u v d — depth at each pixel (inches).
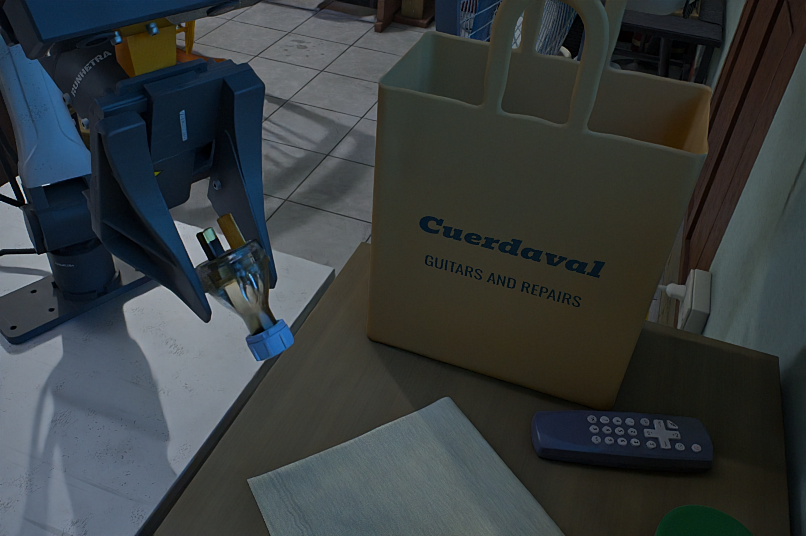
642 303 22.89
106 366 28.31
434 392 26.41
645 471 24.30
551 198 21.89
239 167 16.09
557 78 24.65
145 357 28.81
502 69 20.09
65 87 16.03
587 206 21.63
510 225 22.97
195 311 16.24
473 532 21.92
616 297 23.16
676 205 20.58
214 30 127.64
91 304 30.62
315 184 91.02
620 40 136.71
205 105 15.44
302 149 97.54
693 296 48.98
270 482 22.90
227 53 120.35
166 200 17.27
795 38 45.73
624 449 23.92
